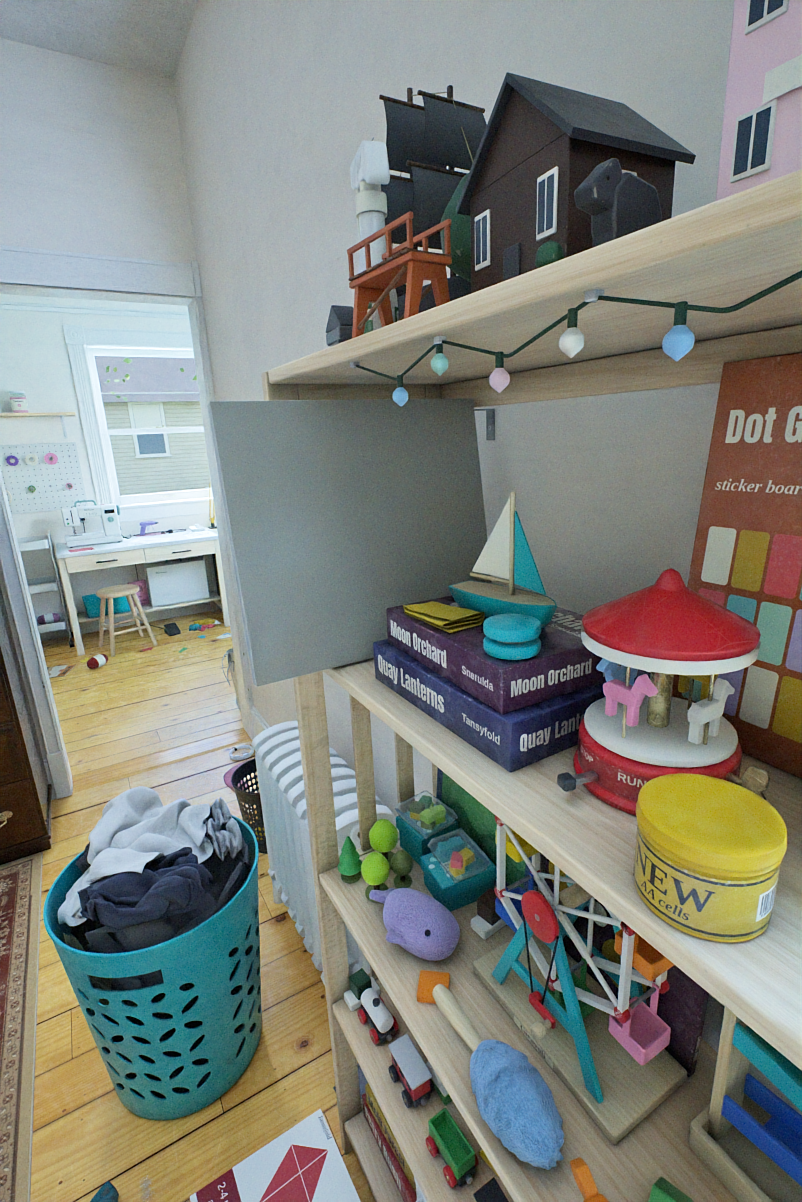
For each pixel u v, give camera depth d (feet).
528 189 1.361
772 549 1.621
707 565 1.789
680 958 1.121
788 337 1.595
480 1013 2.488
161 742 9.638
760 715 1.683
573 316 1.137
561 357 2.094
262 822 7.442
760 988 1.025
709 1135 2.005
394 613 2.243
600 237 1.122
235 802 7.945
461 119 2.091
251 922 4.299
